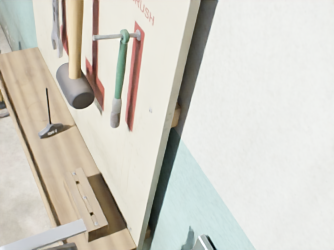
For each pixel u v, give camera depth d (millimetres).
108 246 928
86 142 1104
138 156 753
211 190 619
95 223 900
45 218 1659
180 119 646
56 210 969
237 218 572
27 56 1311
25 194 1718
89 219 906
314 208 424
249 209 538
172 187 754
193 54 555
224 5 465
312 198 423
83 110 1033
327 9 342
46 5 1076
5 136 1900
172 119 632
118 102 679
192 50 555
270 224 504
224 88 511
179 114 632
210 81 536
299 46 381
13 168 1793
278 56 409
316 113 385
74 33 739
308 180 421
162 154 678
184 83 601
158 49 556
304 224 446
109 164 953
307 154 411
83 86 814
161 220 859
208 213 650
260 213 517
